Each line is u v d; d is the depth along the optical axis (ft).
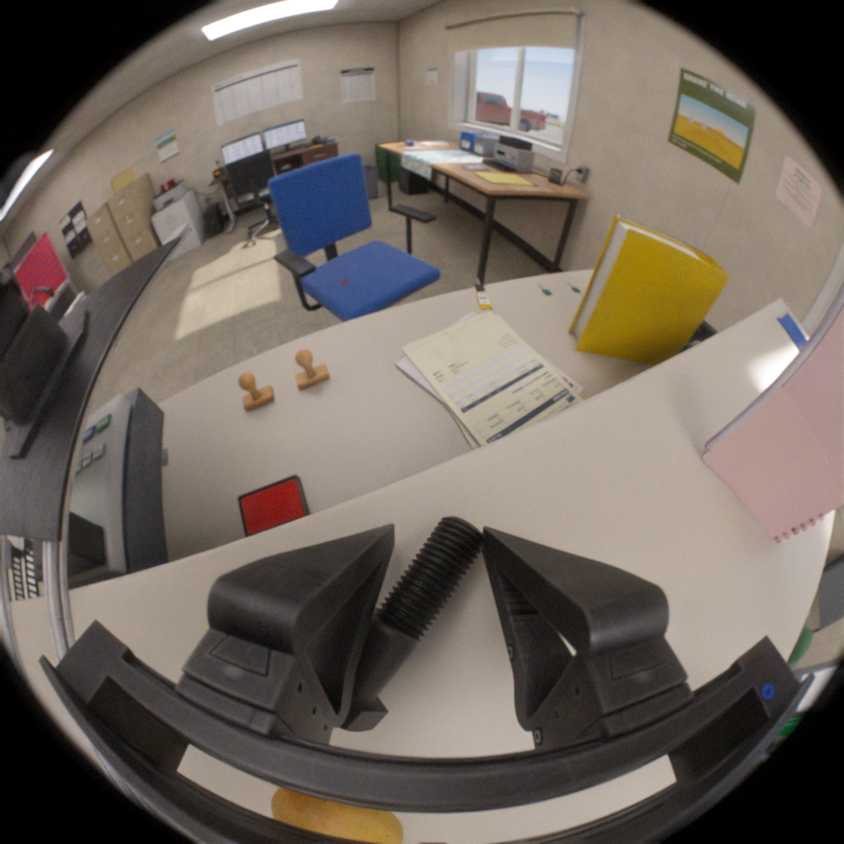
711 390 0.545
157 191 6.352
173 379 5.028
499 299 2.187
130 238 6.079
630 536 0.392
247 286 6.496
